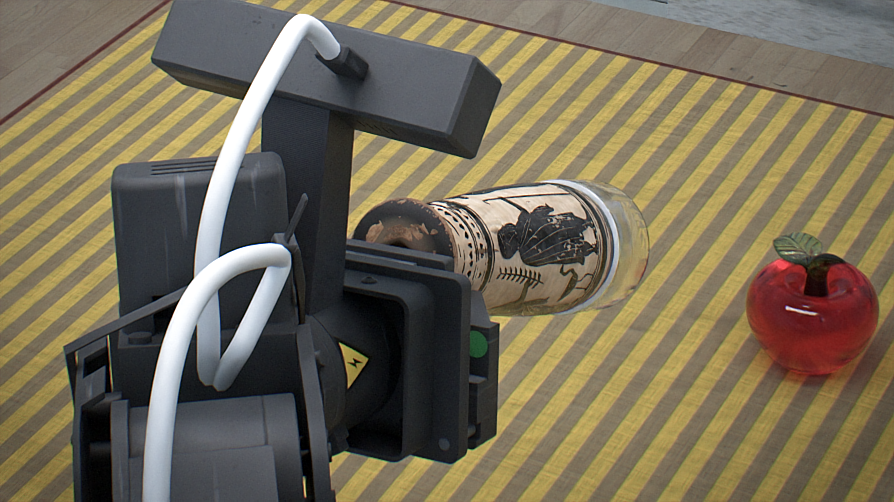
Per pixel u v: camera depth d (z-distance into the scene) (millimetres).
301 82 790
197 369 725
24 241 1536
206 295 640
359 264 841
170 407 607
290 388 730
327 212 801
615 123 1663
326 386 794
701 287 1476
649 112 1676
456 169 1609
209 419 684
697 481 1304
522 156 1624
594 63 1743
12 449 1340
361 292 820
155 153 1635
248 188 731
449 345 826
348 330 815
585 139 1643
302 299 743
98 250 1525
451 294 823
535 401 1373
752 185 1585
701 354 1412
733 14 1898
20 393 1387
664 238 1527
